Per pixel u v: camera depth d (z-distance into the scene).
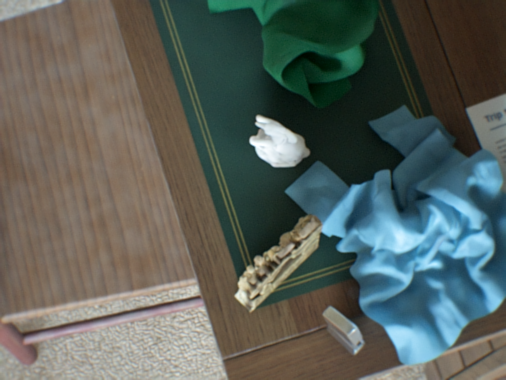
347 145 1.307
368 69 1.327
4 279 1.588
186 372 2.009
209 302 1.267
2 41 1.665
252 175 1.298
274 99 1.318
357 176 1.299
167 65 1.327
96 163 1.625
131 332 2.024
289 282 1.272
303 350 1.256
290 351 1.256
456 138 1.310
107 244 1.600
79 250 1.598
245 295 1.218
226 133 1.309
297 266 1.276
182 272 1.592
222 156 1.303
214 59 1.328
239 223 1.286
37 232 1.603
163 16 1.340
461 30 1.339
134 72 1.325
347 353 1.256
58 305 1.581
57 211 1.610
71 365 2.010
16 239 1.600
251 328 1.261
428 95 1.321
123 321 1.852
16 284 1.586
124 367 2.010
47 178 1.620
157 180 1.621
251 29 1.337
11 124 1.637
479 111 1.316
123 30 1.336
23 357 1.917
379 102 1.318
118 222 1.607
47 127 1.636
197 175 1.299
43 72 1.655
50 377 2.005
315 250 1.280
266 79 1.323
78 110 1.642
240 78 1.323
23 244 1.599
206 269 1.275
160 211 1.611
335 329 1.213
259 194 1.294
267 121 1.264
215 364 2.012
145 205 1.613
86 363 2.011
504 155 1.305
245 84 1.322
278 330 1.261
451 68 1.329
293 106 1.316
